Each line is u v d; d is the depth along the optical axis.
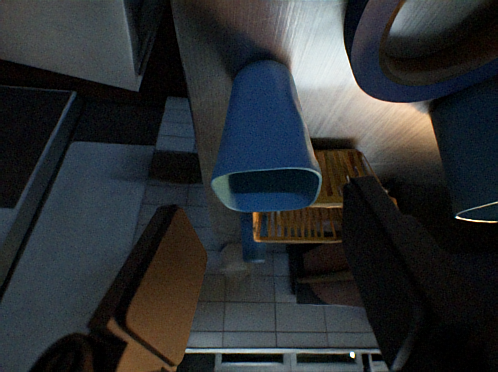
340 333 0.830
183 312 0.065
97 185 1.110
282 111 0.125
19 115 1.131
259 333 0.808
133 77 0.309
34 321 0.849
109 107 1.329
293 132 0.117
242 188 0.169
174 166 1.080
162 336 0.054
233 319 0.820
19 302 0.871
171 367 0.059
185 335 0.064
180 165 1.085
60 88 1.243
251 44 0.147
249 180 0.172
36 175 1.007
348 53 0.134
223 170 0.112
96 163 1.162
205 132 0.230
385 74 0.139
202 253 0.084
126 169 1.162
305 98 0.187
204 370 2.558
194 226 0.960
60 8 0.234
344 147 0.250
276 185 0.167
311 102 0.191
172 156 1.104
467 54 0.137
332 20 0.133
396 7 0.106
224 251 0.760
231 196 0.160
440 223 0.304
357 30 0.116
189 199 1.012
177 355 0.059
